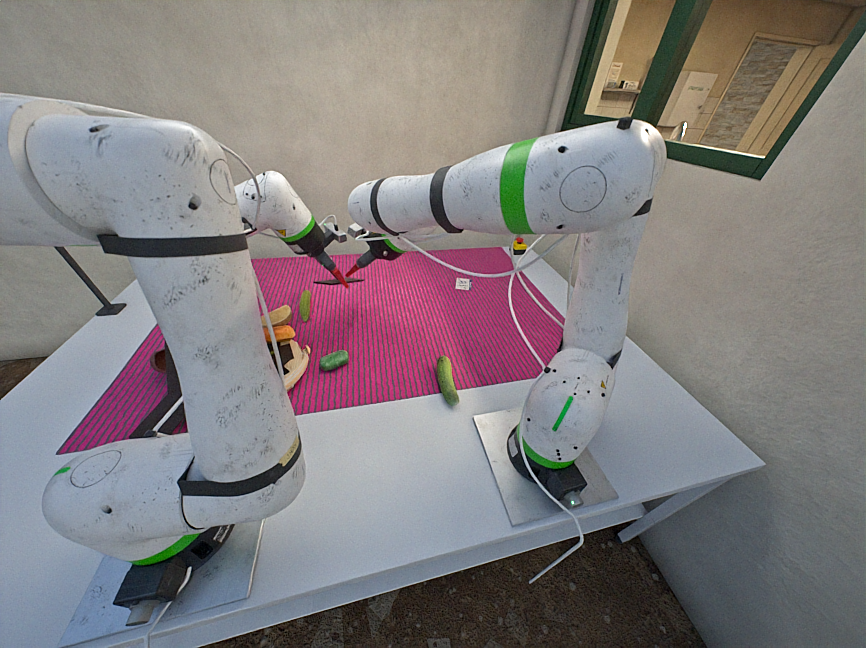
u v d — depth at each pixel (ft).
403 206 1.676
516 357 3.115
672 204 3.030
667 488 2.133
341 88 4.119
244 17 3.518
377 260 4.684
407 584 2.820
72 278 4.932
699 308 2.869
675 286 3.080
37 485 1.926
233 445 1.152
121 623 1.444
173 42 3.524
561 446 1.773
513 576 3.513
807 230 2.107
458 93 4.443
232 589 1.562
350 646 3.004
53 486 1.183
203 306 0.976
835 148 1.947
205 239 0.924
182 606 1.501
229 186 0.987
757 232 2.382
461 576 3.487
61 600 1.518
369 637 3.060
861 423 1.949
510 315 3.706
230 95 3.924
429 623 3.165
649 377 2.995
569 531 3.241
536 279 4.485
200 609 1.498
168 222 0.859
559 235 4.913
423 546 1.782
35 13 3.186
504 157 1.226
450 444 2.308
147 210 0.833
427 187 1.549
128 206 0.824
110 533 1.191
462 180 1.362
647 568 3.645
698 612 3.170
